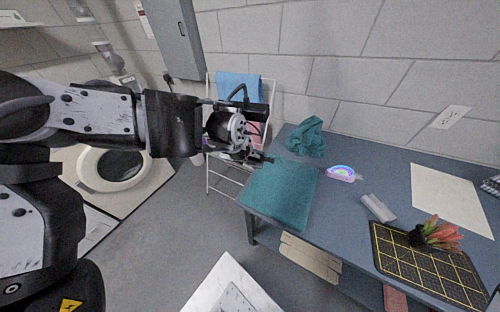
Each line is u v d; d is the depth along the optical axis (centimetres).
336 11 60.1
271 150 84.8
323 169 72.3
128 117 15.4
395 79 64.5
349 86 74.3
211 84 118.2
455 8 47.2
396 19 54.2
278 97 97.1
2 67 104.4
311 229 52.7
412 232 47.3
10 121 11.2
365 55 64.2
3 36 101.4
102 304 15.8
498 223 50.5
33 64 114.7
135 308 96.9
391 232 50.2
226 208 144.2
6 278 11.6
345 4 57.8
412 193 60.4
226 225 132.3
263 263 110.4
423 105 65.5
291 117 102.0
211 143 26.6
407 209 55.8
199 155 178.3
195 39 94.0
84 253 118.9
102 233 126.1
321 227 53.0
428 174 66.5
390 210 55.9
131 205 141.7
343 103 80.6
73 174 98.2
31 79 12.0
